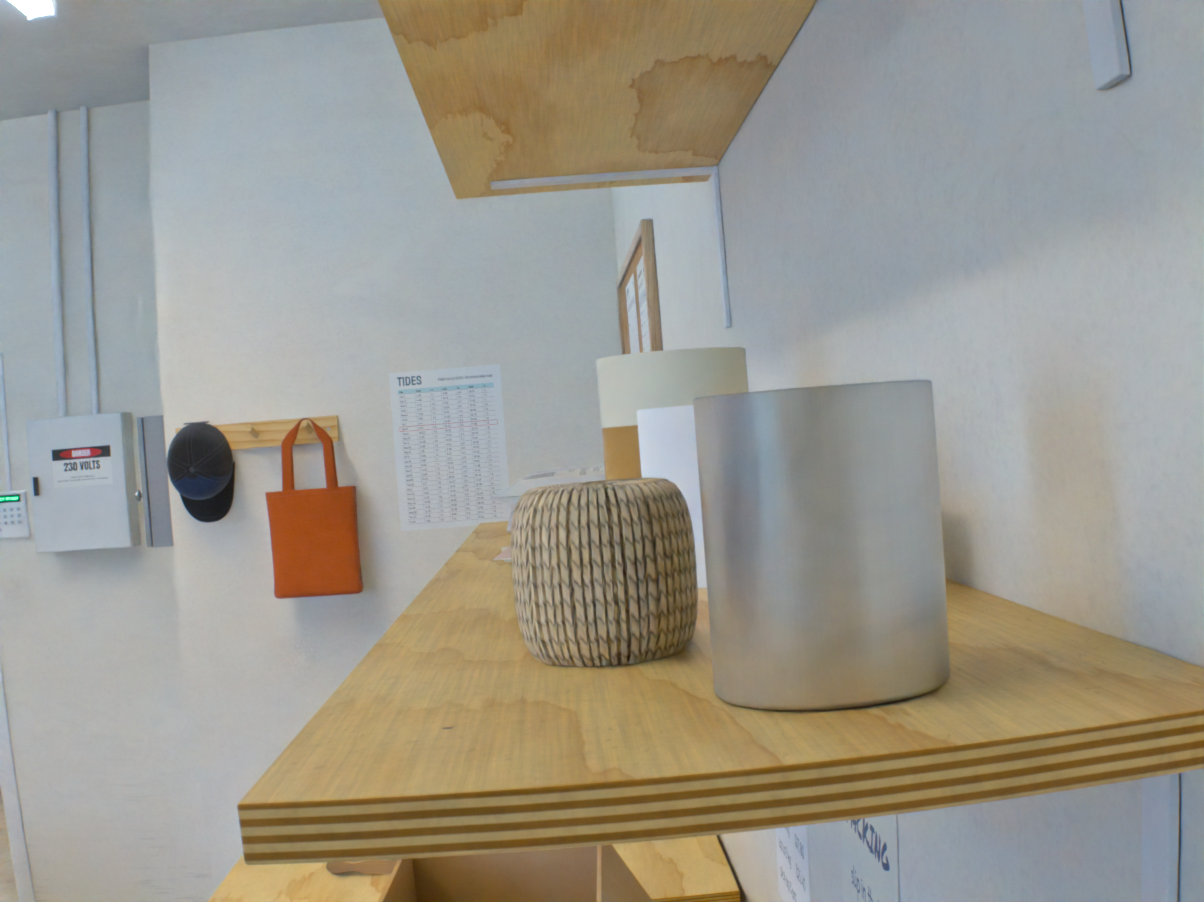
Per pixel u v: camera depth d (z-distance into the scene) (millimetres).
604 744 413
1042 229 564
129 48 3734
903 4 738
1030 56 553
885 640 432
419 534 3760
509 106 1214
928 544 444
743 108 1288
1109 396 507
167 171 3730
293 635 3747
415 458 3757
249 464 3741
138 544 4287
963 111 655
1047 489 585
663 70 1128
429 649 639
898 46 759
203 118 3733
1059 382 560
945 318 723
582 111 1256
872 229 867
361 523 3754
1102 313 507
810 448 431
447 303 3762
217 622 3738
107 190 4314
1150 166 449
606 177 1566
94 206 4313
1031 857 625
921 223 752
